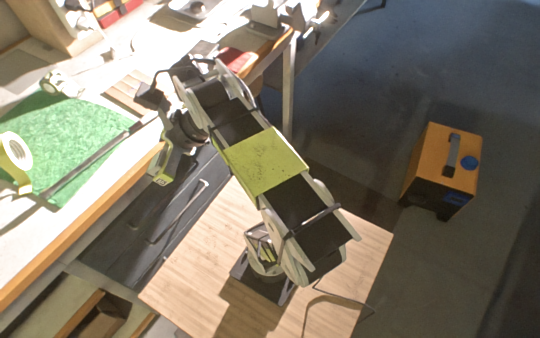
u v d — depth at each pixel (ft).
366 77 7.372
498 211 5.472
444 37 8.102
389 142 6.335
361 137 6.421
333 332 2.115
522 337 4.437
